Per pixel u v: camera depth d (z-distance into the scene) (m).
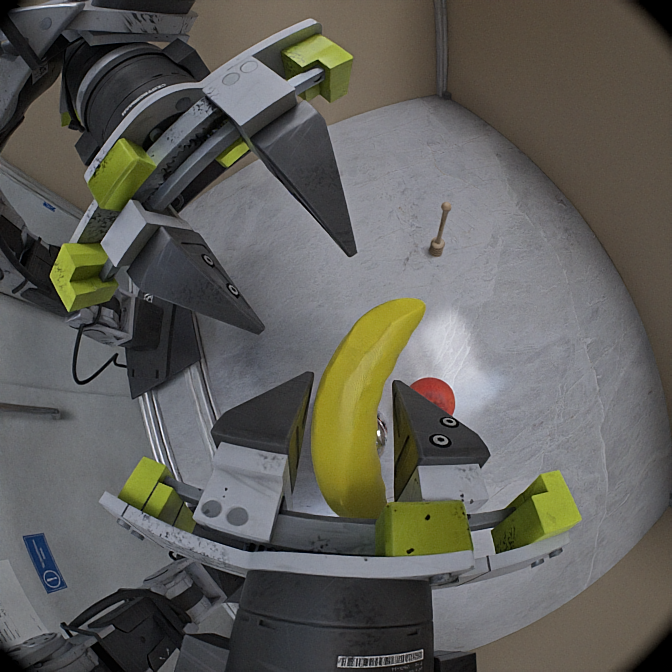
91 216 0.069
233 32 0.200
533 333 0.285
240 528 0.053
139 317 0.340
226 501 0.059
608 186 0.193
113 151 0.052
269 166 0.089
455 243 0.341
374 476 0.112
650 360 0.200
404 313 0.124
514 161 0.342
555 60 0.120
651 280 0.175
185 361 0.369
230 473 0.068
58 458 0.385
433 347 0.319
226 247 0.446
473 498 0.058
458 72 0.324
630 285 0.228
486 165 0.355
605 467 0.199
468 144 0.374
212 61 0.240
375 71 0.352
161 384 0.419
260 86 0.057
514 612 0.169
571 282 0.278
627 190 0.158
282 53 0.061
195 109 0.061
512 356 0.288
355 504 0.105
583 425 0.232
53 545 0.219
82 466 0.452
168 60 0.053
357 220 0.389
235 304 0.099
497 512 0.066
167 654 0.066
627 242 0.204
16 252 0.114
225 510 0.057
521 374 0.279
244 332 0.393
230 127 0.073
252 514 0.057
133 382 0.396
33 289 0.148
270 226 0.430
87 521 0.365
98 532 0.375
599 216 0.244
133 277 0.084
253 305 0.400
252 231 0.438
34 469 0.292
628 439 0.192
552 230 0.301
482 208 0.341
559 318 0.276
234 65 0.056
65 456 0.411
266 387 0.364
